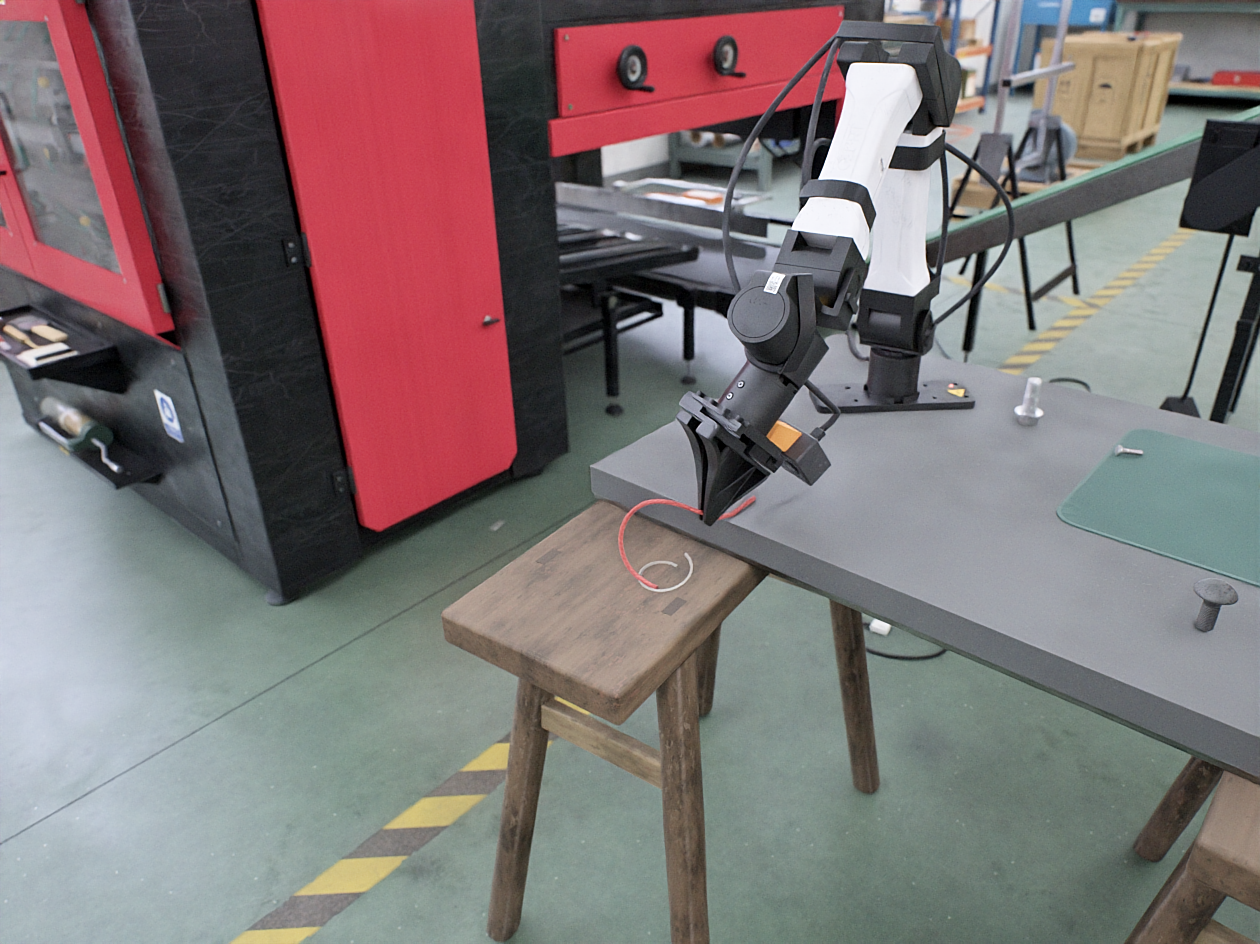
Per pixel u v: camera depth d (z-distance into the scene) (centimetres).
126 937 121.9
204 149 143.2
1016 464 101.9
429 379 187.9
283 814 139.3
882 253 103.9
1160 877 126.4
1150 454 102.7
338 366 170.7
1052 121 330.4
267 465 168.1
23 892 128.3
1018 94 884.3
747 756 147.5
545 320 211.2
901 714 155.0
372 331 174.0
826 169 87.4
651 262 261.5
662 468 102.9
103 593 191.1
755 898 124.9
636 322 263.2
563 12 191.0
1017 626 77.0
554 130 195.6
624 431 253.2
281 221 156.2
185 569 198.3
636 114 213.0
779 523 92.1
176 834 136.5
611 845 133.1
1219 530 88.8
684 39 219.1
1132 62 550.4
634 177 541.9
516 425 214.3
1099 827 133.9
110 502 224.8
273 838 135.5
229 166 146.9
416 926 122.4
